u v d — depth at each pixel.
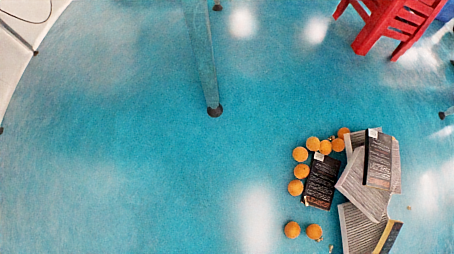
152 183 0.524
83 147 0.560
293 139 0.572
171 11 0.816
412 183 0.510
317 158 0.530
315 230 0.433
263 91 0.632
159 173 0.535
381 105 0.625
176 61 0.682
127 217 0.485
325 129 0.585
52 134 0.578
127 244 0.457
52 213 0.468
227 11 0.803
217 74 0.657
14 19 0.584
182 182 0.527
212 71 0.377
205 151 0.559
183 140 0.571
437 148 0.558
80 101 0.630
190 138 0.573
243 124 0.589
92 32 0.800
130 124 0.590
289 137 0.575
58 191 0.499
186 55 0.693
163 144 0.566
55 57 0.752
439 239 0.419
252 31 0.745
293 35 0.743
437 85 0.699
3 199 0.461
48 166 0.530
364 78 0.671
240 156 0.554
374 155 0.411
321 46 0.725
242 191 0.519
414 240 0.434
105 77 0.668
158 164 0.544
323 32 0.764
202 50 0.313
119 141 0.569
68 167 0.532
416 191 0.498
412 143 0.567
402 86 0.670
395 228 0.382
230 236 0.476
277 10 0.815
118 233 0.466
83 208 0.486
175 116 0.599
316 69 0.674
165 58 0.690
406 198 0.492
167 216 0.492
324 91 0.638
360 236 0.420
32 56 0.791
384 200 0.398
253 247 0.465
